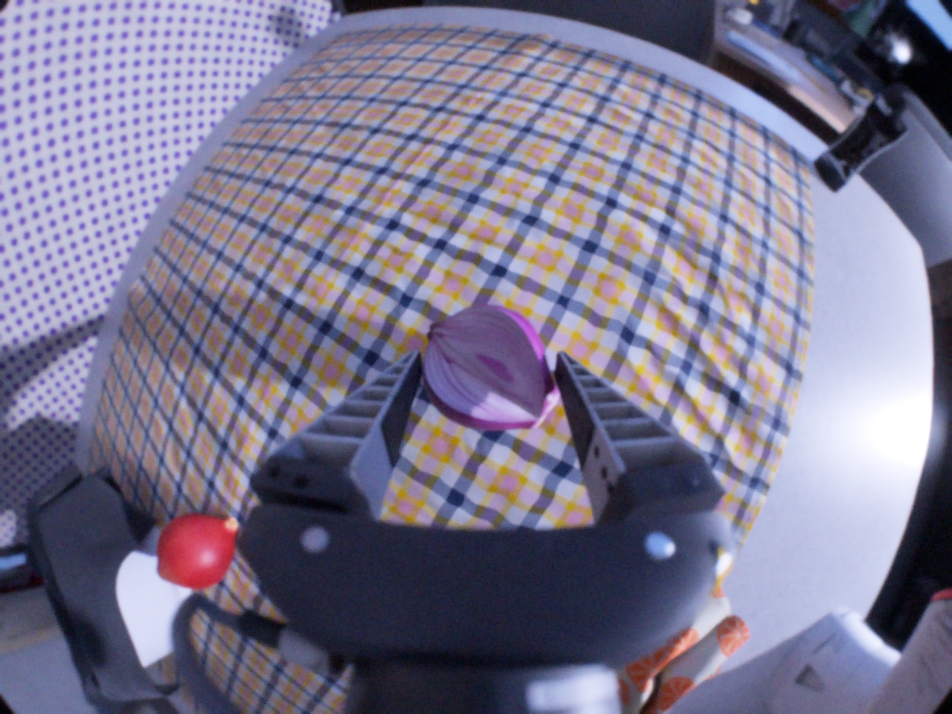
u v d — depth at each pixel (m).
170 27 0.156
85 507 0.121
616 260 0.209
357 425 0.103
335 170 0.262
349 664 0.172
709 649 0.121
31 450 0.176
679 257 0.203
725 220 0.203
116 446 0.251
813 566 0.133
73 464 0.137
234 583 0.197
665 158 0.221
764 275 0.190
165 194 0.335
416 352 0.160
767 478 0.162
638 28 0.776
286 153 0.284
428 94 0.271
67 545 0.081
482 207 0.230
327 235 0.246
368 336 0.222
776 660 0.114
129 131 0.214
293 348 0.229
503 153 0.240
